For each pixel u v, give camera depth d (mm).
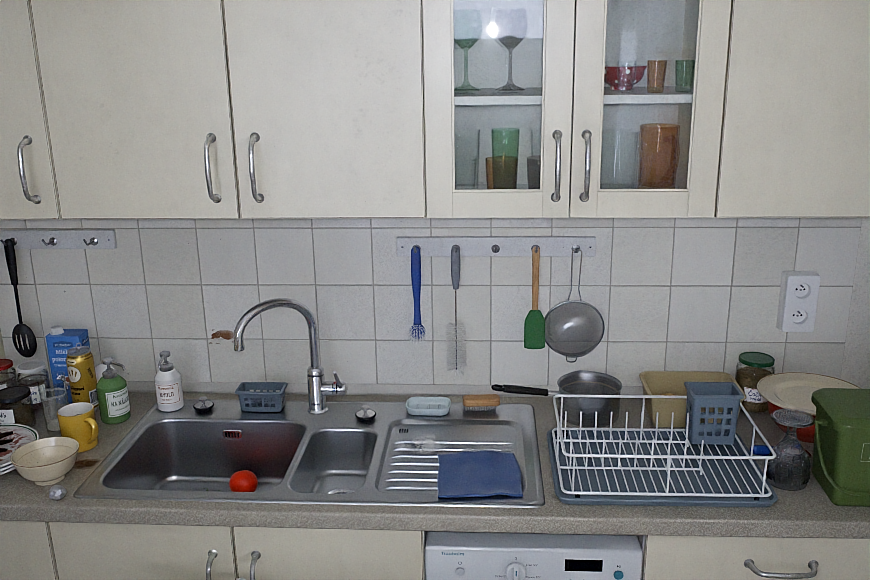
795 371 2148
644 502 1675
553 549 1690
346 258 2133
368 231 2109
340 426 2042
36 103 1728
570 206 1724
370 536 1706
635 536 1727
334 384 2098
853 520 1615
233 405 2169
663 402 1984
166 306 2202
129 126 1730
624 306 2125
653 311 2124
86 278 2193
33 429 1961
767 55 1613
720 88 1637
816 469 1757
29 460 1835
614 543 1704
